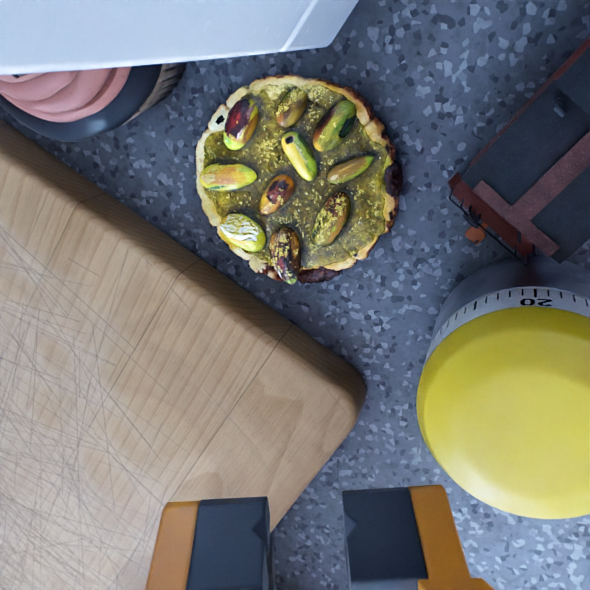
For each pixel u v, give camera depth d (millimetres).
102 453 285
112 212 259
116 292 258
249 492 272
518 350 185
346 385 251
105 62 99
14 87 206
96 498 294
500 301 198
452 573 89
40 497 302
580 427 185
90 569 307
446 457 202
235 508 101
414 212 241
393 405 268
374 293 255
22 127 271
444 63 223
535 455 191
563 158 184
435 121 229
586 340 181
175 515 100
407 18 222
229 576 91
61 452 291
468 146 229
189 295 250
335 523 293
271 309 265
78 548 305
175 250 261
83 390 277
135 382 269
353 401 249
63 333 271
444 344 197
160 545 96
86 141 266
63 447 289
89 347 270
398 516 98
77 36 88
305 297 263
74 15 85
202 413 266
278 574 310
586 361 181
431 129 230
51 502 301
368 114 224
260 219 243
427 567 90
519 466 194
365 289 255
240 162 238
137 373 268
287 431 258
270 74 239
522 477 194
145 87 216
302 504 295
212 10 118
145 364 265
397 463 276
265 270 252
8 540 314
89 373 274
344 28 228
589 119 180
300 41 181
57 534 306
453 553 92
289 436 259
